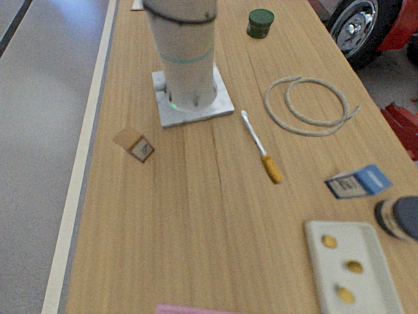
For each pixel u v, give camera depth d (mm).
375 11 1114
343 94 414
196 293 260
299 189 322
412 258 274
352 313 245
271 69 452
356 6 1268
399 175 330
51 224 1107
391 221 273
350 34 1284
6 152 1326
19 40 1892
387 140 362
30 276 993
